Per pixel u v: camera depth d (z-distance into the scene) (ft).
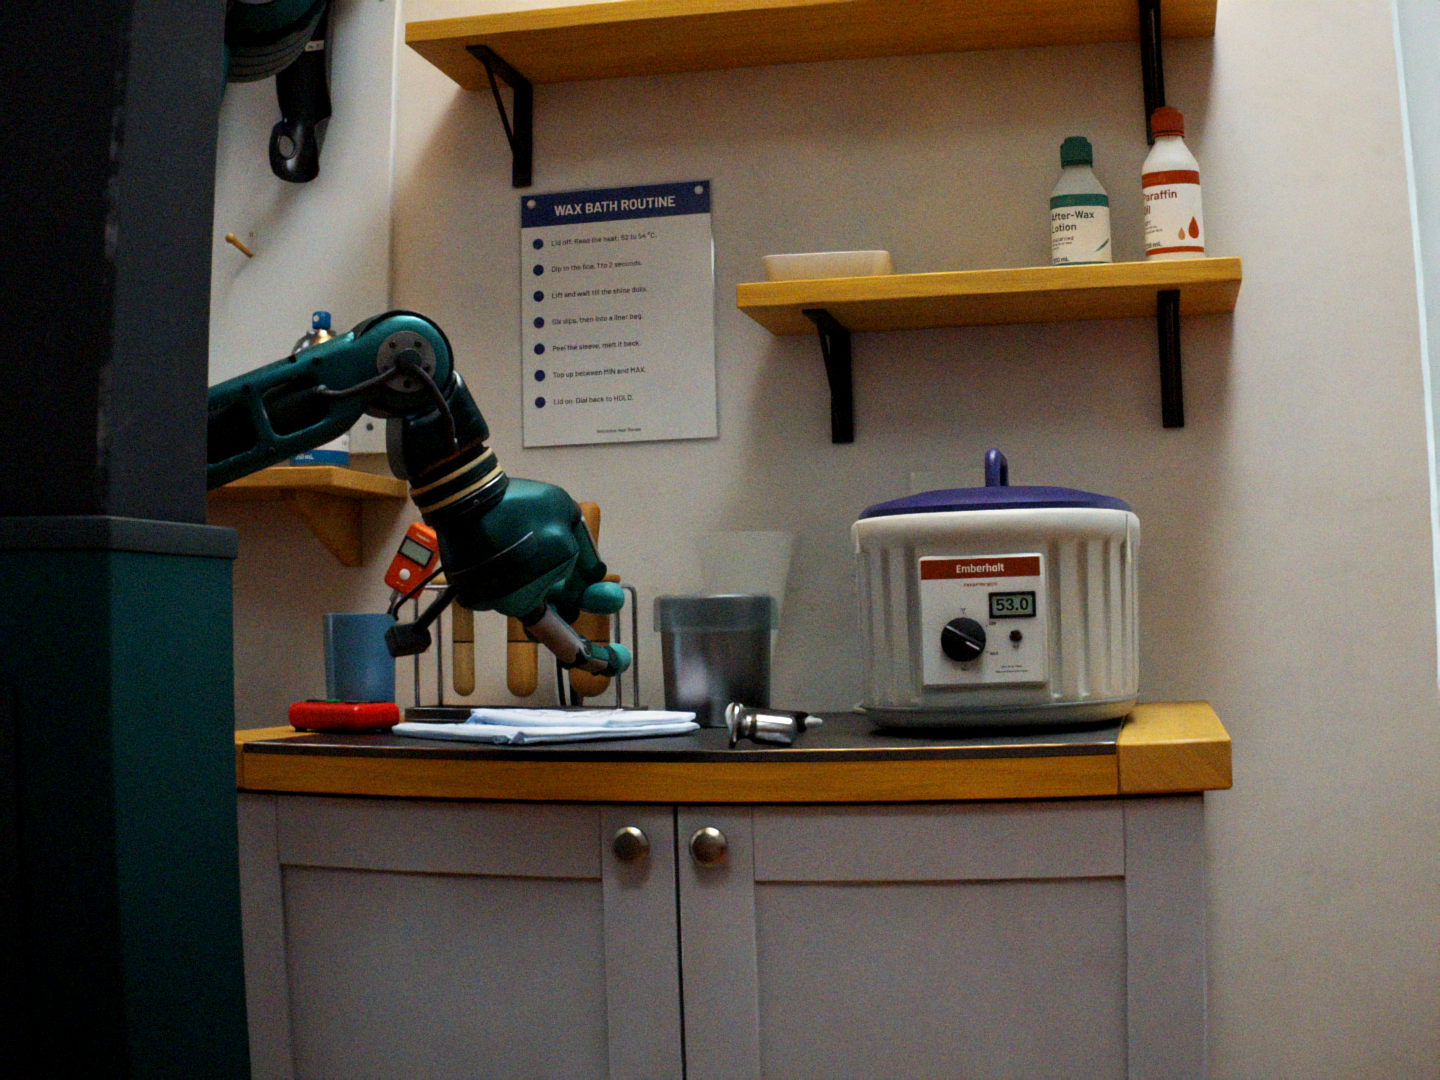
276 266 6.805
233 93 6.959
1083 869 4.248
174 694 2.745
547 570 3.752
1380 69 6.322
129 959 2.542
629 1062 4.336
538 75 6.684
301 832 4.565
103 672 2.594
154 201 2.875
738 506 6.430
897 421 6.391
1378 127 6.290
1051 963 4.242
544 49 6.384
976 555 4.689
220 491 6.213
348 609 6.596
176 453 2.884
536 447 6.582
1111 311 6.161
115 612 2.627
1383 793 5.918
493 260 6.725
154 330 2.853
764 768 4.360
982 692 4.642
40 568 2.652
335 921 4.533
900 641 4.747
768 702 5.525
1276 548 6.114
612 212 6.667
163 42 2.918
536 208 6.717
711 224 6.614
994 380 6.361
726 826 4.399
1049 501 4.732
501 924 4.465
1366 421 6.134
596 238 6.661
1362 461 6.115
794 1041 4.304
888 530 4.790
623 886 4.413
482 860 4.479
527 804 4.485
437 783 4.479
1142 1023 4.162
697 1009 4.333
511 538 3.718
